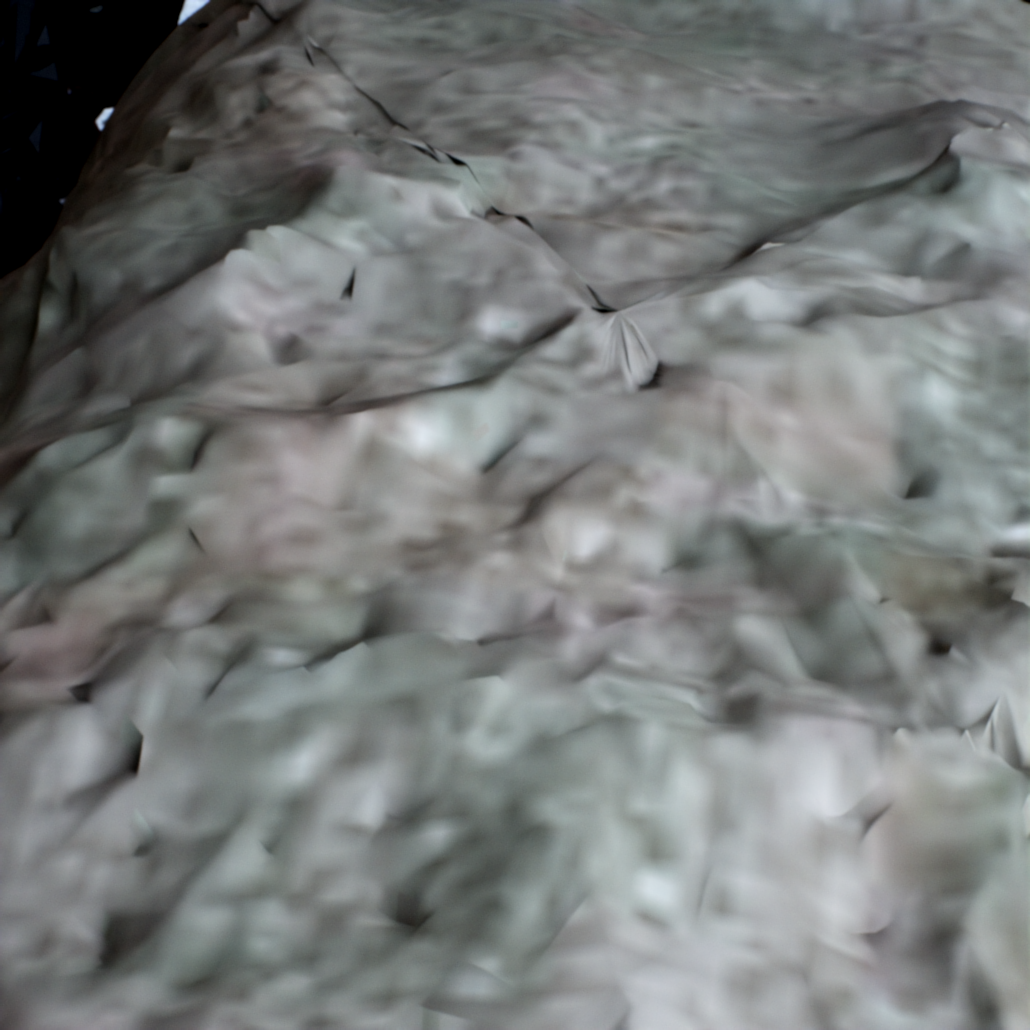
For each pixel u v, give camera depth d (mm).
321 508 121
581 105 153
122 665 113
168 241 141
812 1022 99
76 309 141
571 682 110
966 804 107
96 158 178
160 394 132
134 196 148
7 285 156
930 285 140
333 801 107
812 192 149
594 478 124
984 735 109
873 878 105
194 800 108
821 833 105
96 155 178
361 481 123
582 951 99
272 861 106
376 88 158
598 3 174
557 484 124
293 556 119
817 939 102
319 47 162
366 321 135
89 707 111
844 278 138
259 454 123
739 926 102
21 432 136
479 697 108
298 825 106
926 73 163
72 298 143
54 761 111
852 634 114
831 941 102
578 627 115
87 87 215
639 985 98
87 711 111
